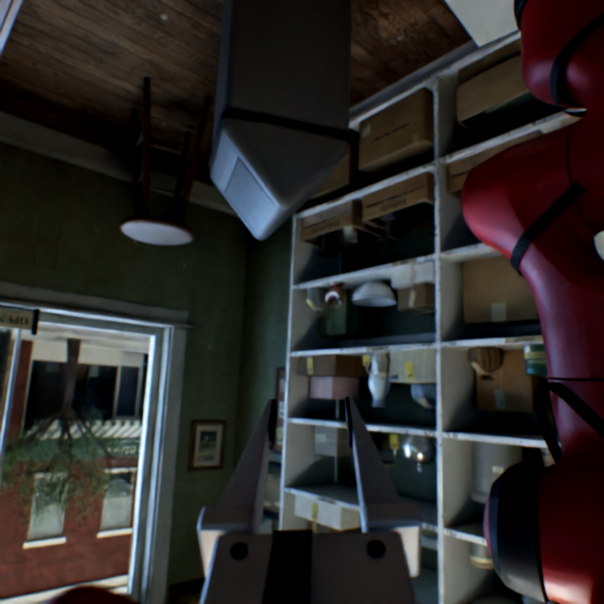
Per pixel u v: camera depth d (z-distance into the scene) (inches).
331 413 98.20
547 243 18.16
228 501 7.93
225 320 127.58
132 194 114.70
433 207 86.48
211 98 90.82
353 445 9.92
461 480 67.93
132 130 93.89
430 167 74.70
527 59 19.95
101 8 70.52
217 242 128.63
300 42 56.64
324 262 101.64
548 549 14.48
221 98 57.75
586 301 17.04
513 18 28.25
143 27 73.85
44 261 100.62
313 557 6.53
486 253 67.98
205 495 118.38
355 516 80.81
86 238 106.67
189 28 73.66
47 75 86.15
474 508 69.27
